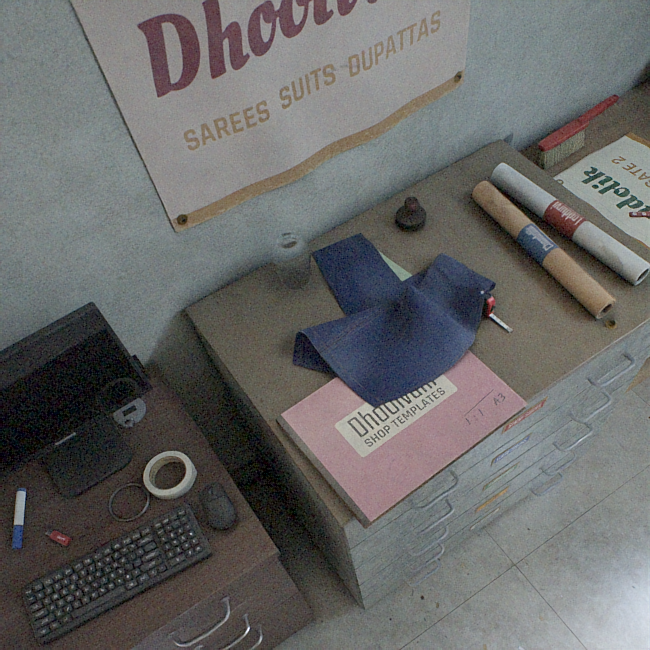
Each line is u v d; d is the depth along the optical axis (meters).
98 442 1.236
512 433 1.223
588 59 1.441
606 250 1.200
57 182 0.936
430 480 1.036
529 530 1.878
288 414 1.098
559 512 1.898
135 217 1.058
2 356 0.937
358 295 1.238
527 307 1.197
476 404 1.081
